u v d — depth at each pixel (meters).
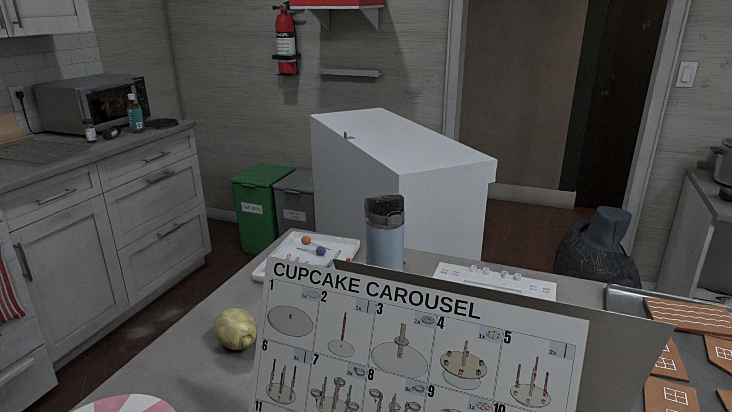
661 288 2.535
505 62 3.597
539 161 3.774
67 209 2.062
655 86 2.315
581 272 1.384
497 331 0.581
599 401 0.704
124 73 2.945
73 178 2.076
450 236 1.671
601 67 3.435
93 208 2.180
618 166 3.635
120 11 2.859
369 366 0.637
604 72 3.439
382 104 2.866
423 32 2.626
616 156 3.615
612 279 1.286
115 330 2.466
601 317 0.573
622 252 1.391
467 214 1.666
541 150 3.737
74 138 2.367
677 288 2.260
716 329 0.960
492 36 3.564
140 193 2.432
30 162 1.980
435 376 0.607
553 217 3.673
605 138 3.597
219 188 3.574
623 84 3.424
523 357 0.571
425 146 1.775
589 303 1.074
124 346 2.352
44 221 1.974
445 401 0.603
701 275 2.541
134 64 3.005
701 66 2.228
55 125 2.415
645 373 0.620
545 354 0.563
